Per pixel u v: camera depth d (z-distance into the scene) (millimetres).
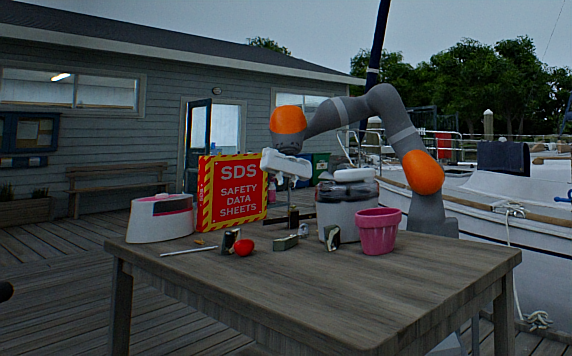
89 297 2766
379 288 850
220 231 1417
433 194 1649
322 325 687
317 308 756
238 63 7687
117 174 6419
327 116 1477
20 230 4983
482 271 942
